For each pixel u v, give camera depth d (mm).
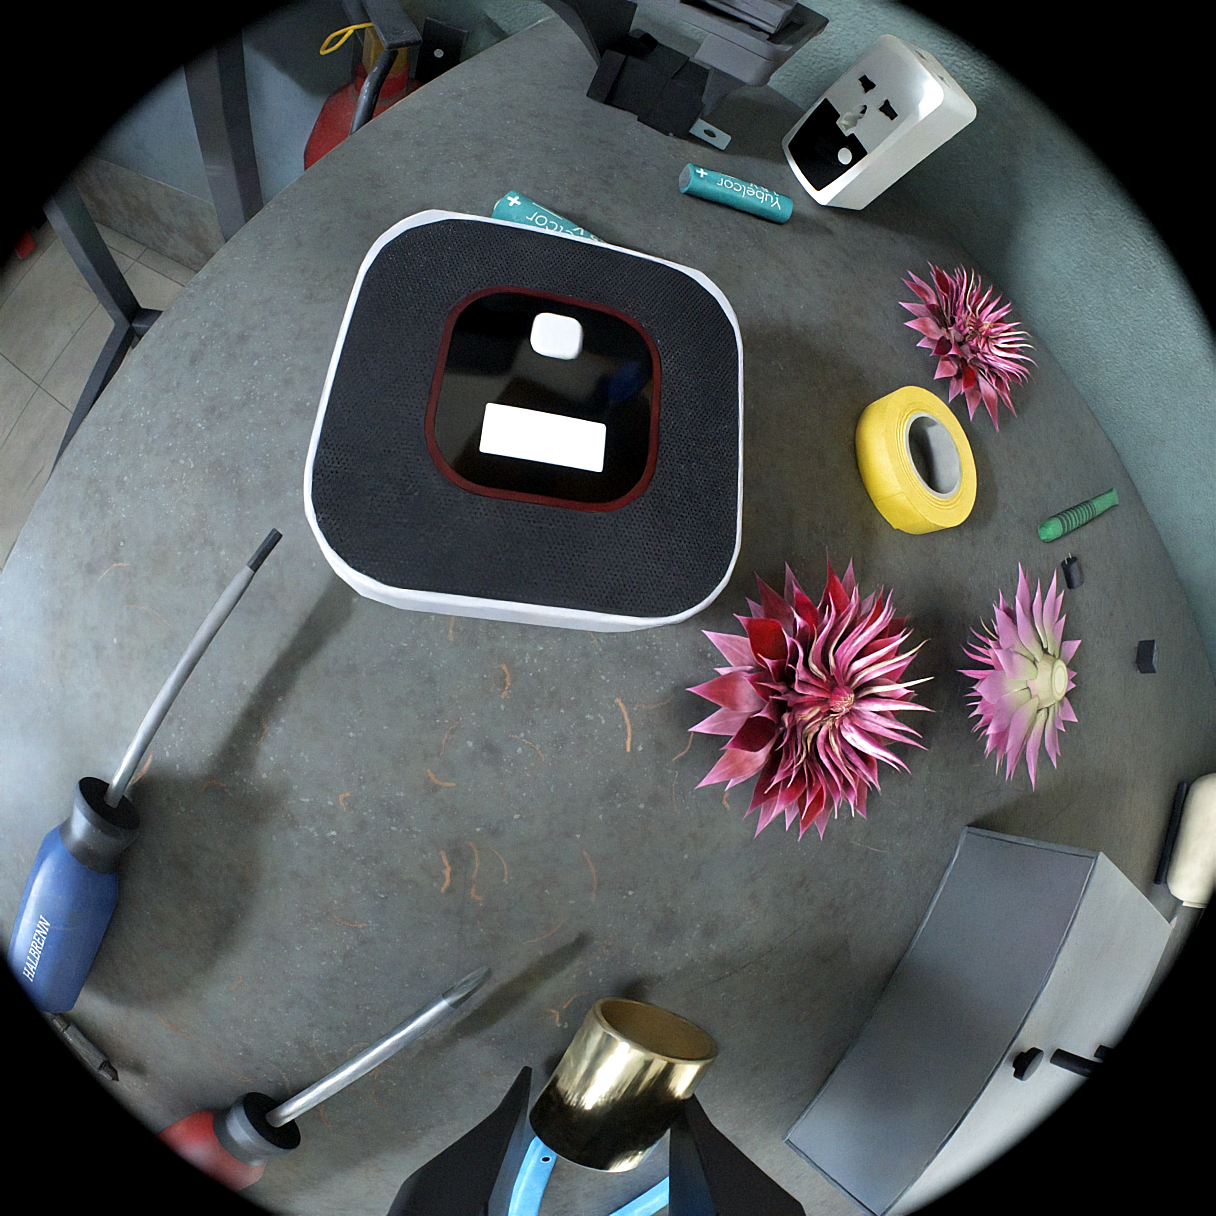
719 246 207
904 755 213
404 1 242
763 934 188
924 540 225
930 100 141
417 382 130
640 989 173
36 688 124
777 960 189
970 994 166
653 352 149
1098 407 301
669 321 151
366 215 166
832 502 210
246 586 137
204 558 146
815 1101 189
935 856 217
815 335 217
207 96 269
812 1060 192
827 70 211
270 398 154
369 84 223
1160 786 319
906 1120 145
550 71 194
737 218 212
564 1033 164
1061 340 281
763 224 216
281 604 152
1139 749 299
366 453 125
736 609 193
